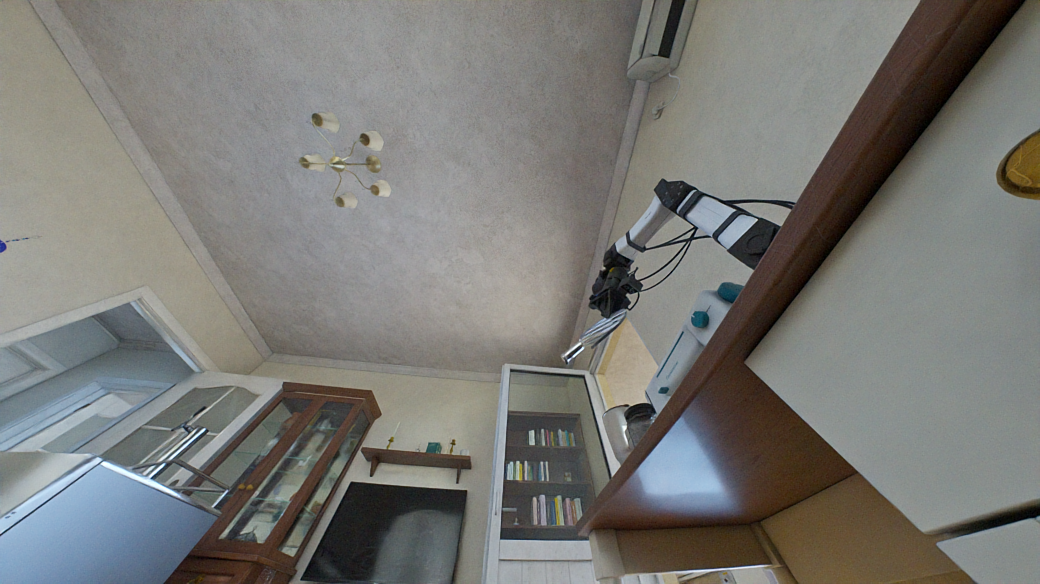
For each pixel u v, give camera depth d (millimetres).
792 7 601
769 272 177
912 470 110
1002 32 92
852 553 386
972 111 99
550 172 1730
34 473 652
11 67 1058
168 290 1782
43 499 618
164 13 1183
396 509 1618
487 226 1944
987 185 95
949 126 106
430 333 2548
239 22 1225
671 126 1159
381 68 1374
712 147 887
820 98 538
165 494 873
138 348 2547
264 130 1521
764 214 674
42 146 1174
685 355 553
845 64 490
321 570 1302
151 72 1318
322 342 2610
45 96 1163
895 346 121
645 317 1314
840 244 148
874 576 357
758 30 701
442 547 1476
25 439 1787
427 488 1760
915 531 324
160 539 846
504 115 1531
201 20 1209
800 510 472
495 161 1685
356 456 1957
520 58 1369
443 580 1344
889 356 123
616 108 1512
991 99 95
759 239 306
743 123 753
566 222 1934
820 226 148
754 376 231
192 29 1227
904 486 112
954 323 102
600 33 1306
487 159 1676
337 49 1315
